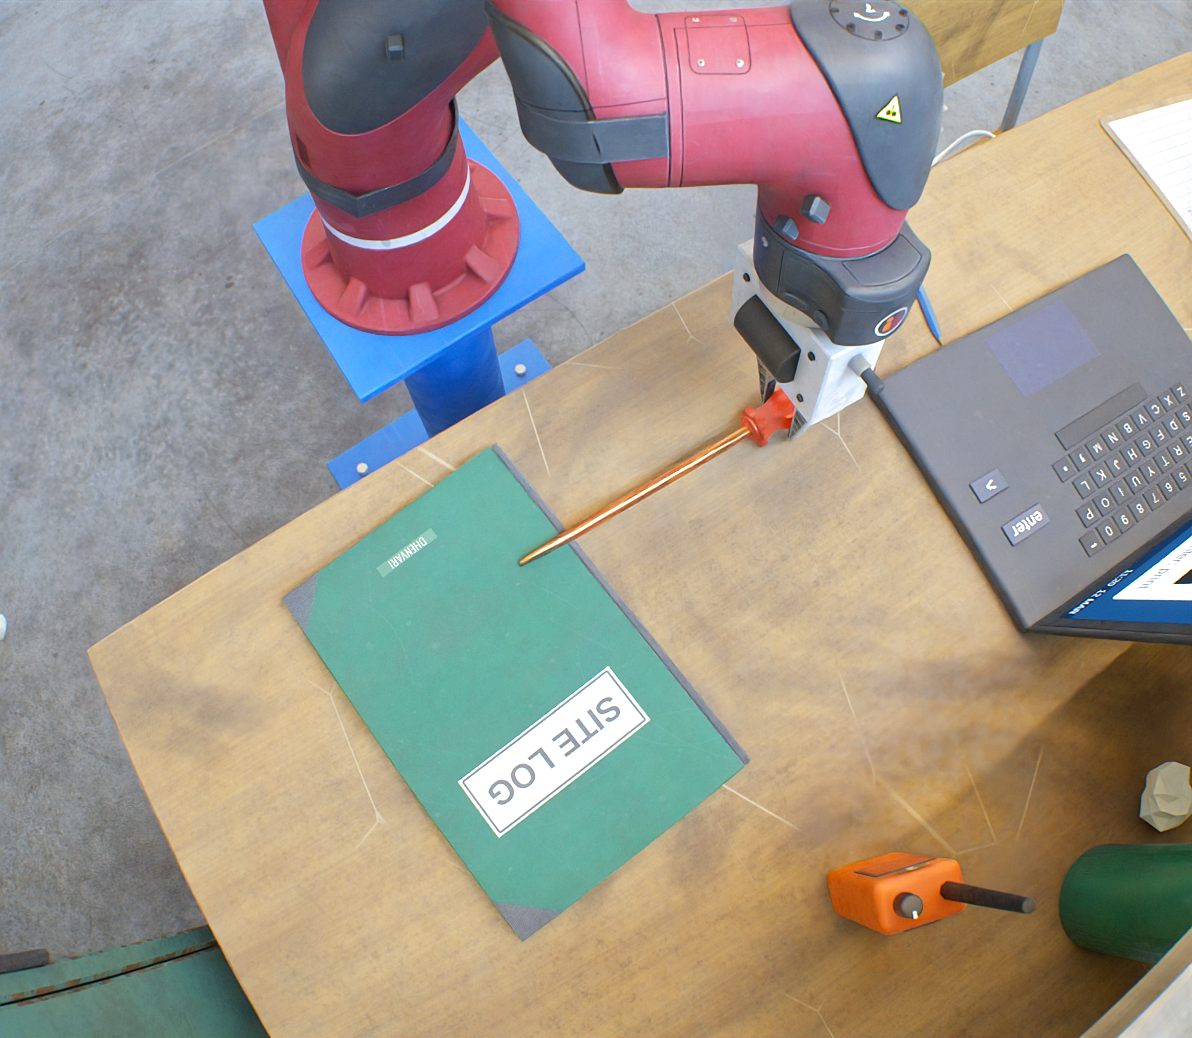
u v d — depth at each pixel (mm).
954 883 453
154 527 1477
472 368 953
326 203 645
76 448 1530
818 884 580
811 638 631
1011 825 584
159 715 630
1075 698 608
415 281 743
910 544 649
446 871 592
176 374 1566
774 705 618
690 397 690
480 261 760
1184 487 633
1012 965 553
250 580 659
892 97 342
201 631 648
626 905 581
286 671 637
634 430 683
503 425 688
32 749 1366
